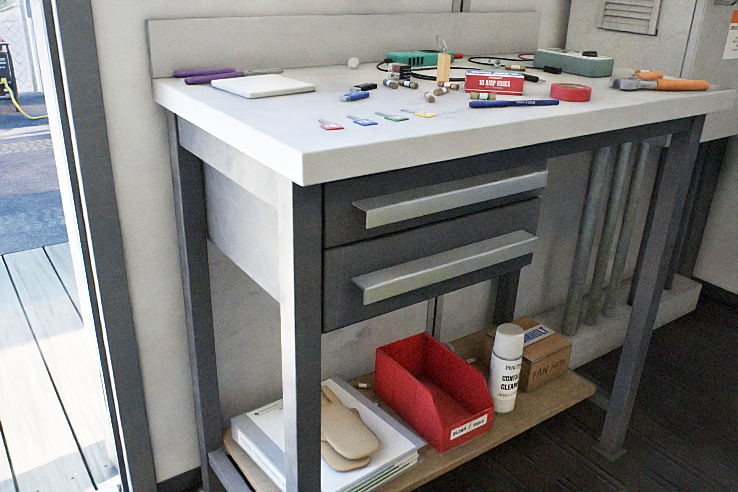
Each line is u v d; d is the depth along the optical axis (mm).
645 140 1412
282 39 1133
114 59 1000
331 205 770
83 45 956
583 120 928
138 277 1157
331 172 704
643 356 1426
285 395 880
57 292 2165
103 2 962
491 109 905
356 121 800
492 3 1406
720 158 2157
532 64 1324
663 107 1039
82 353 1846
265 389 1430
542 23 1518
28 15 4795
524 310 1906
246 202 954
